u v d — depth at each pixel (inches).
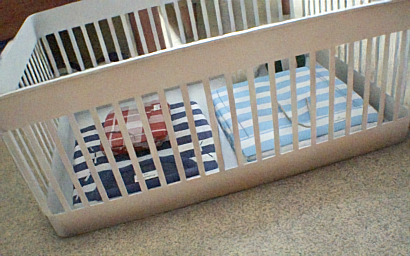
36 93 20.35
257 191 25.96
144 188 24.56
